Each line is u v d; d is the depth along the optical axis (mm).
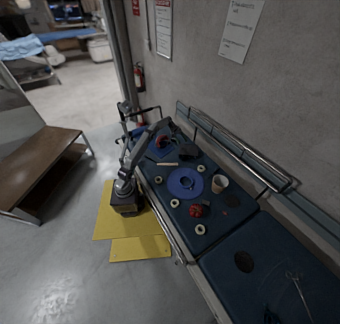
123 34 2041
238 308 675
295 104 748
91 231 1636
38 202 1692
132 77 2470
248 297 699
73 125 2906
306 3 589
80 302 1267
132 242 1548
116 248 1514
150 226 1072
